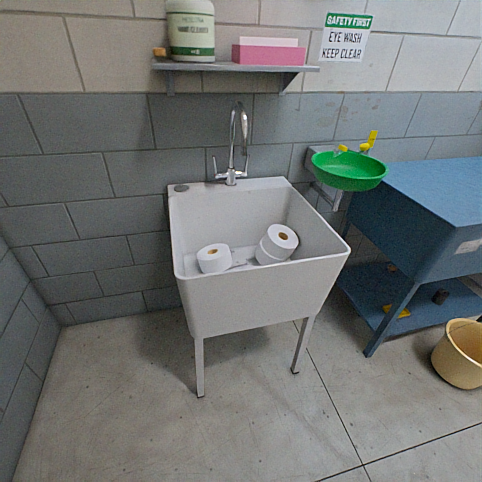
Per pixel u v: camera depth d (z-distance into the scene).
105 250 1.288
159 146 1.055
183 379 1.321
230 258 1.134
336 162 1.181
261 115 1.080
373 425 1.189
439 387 1.332
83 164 1.026
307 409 1.232
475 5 1.026
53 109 0.897
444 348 1.315
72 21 0.780
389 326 1.268
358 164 1.153
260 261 1.175
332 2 0.908
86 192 1.094
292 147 1.200
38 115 0.897
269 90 1.029
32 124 0.908
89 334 1.502
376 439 1.147
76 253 1.258
